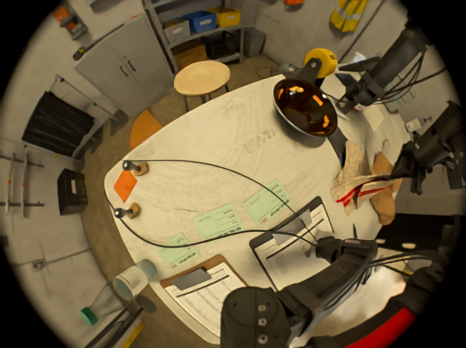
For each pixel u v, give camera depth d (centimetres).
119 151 109.2
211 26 68.5
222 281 22.6
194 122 30.5
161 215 26.1
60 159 84.2
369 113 32.0
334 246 17.7
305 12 47.8
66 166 93.9
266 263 23.3
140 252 24.1
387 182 14.1
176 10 55.2
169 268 23.5
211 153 28.8
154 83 97.2
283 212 26.0
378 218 23.9
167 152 29.1
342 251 16.0
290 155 28.5
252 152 28.7
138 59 64.3
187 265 23.8
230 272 23.1
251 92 32.3
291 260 23.2
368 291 64.3
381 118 31.9
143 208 26.4
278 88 25.0
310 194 26.6
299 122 29.7
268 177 27.5
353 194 23.5
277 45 107.0
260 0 63.2
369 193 20.0
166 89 113.6
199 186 27.4
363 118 31.4
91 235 89.3
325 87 33.7
